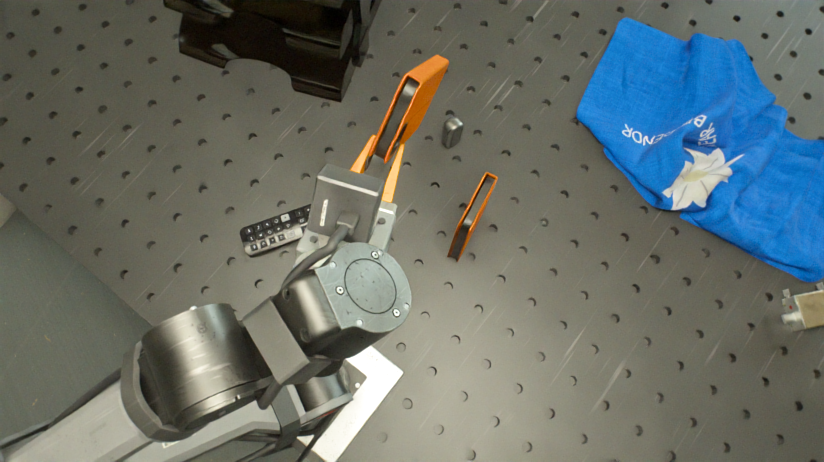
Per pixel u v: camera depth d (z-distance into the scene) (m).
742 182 0.834
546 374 0.810
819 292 0.815
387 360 0.795
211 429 0.595
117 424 0.384
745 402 0.803
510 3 0.967
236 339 0.366
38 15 0.950
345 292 0.356
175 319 0.352
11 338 1.584
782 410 0.800
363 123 0.906
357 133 0.902
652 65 0.936
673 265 0.853
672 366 0.815
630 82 0.929
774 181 0.879
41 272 1.633
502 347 0.819
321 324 0.340
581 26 0.957
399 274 0.386
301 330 0.345
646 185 0.854
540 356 0.828
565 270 0.849
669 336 0.826
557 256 0.854
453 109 0.914
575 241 0.866
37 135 0.894
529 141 0.902
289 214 0.846
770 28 0.962
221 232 0.857
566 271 0.848
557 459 0.780
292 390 0.636
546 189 0.881
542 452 0.782
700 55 0.901
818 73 0.941
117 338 1.588
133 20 0.950
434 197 0.876
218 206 0.868
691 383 0.809
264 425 0.616
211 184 0.877
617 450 0.784
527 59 0.940
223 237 0.855
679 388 0.807
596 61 0.941
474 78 0.929
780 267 0.851
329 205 0.406
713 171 0.843
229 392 0.346
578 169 0.891
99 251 0.859
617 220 0.870
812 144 0.889
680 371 0.813
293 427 0.624
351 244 0.376
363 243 0.382
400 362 0.811
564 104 0.919
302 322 0.343
